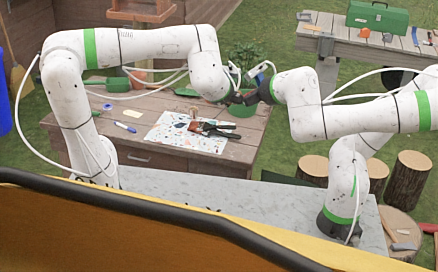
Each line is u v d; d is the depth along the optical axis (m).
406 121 1.210
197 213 0.574
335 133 1.296
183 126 2.060
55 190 0.620
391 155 3.429
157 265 0.813
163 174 1.783
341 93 4.284
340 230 1.489
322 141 3.566
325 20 3.641
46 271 0.851
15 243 0.874
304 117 1.306
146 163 2.050
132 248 0.827
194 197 1.673
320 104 1.322
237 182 1.752
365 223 1.572
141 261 0.821
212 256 0.780
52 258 0.854
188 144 1.939
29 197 0.849
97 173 1.303
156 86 2.336
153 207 0.587
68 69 1.114
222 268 0.783
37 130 3.611
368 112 1.253
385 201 2.952
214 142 1.957
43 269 0.853
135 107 2.201
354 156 1.445
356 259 0.589
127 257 0.827
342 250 0.618
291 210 1.624
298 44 3.448
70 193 0.615
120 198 0.601
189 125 2.027
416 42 3.315
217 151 1.901
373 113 1.246
